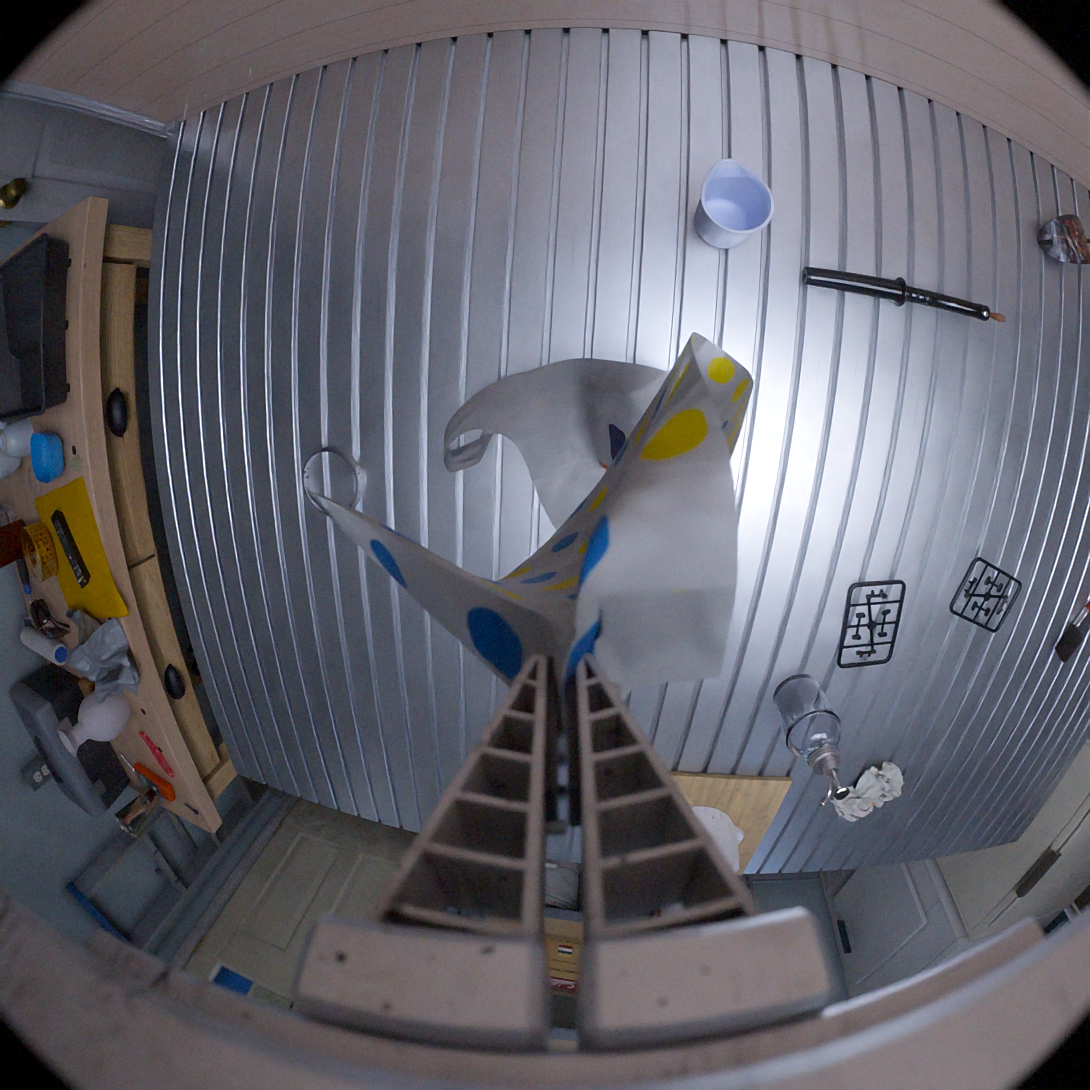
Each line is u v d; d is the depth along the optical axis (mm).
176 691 944
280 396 584
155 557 889
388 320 534
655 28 346
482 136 435
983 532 497
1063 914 670
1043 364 396
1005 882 715
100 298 572
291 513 642
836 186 392
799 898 1694
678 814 57
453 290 509
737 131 390
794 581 577
